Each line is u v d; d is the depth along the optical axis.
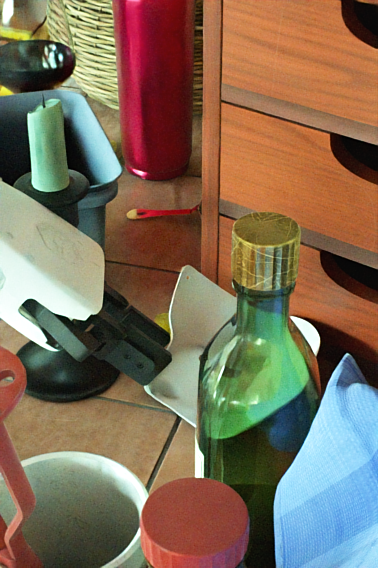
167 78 1.091
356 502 0.453
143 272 1.008
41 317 0.665
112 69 1.243
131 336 0.711
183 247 1.046
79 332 0.670
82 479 0.636
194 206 1.116
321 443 0.471
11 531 0.519
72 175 0.794
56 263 0.667
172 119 1.121
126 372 0.726
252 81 0.798
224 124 0.835
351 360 0.494
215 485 0.467
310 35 0.747
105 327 0.695
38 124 0.741
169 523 0.448
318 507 0.479
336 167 0.787
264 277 0.492
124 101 1.122
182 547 0.437
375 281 0.936
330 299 0.853
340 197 0.798
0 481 0.610
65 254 0.688
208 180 0.875
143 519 0.450
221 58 0.808
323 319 0.868
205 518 0.450
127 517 0.633
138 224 1.085
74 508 0.652
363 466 0.446
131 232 1.071
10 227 0.658
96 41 1.231
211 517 0.451
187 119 1.138
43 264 0.655
